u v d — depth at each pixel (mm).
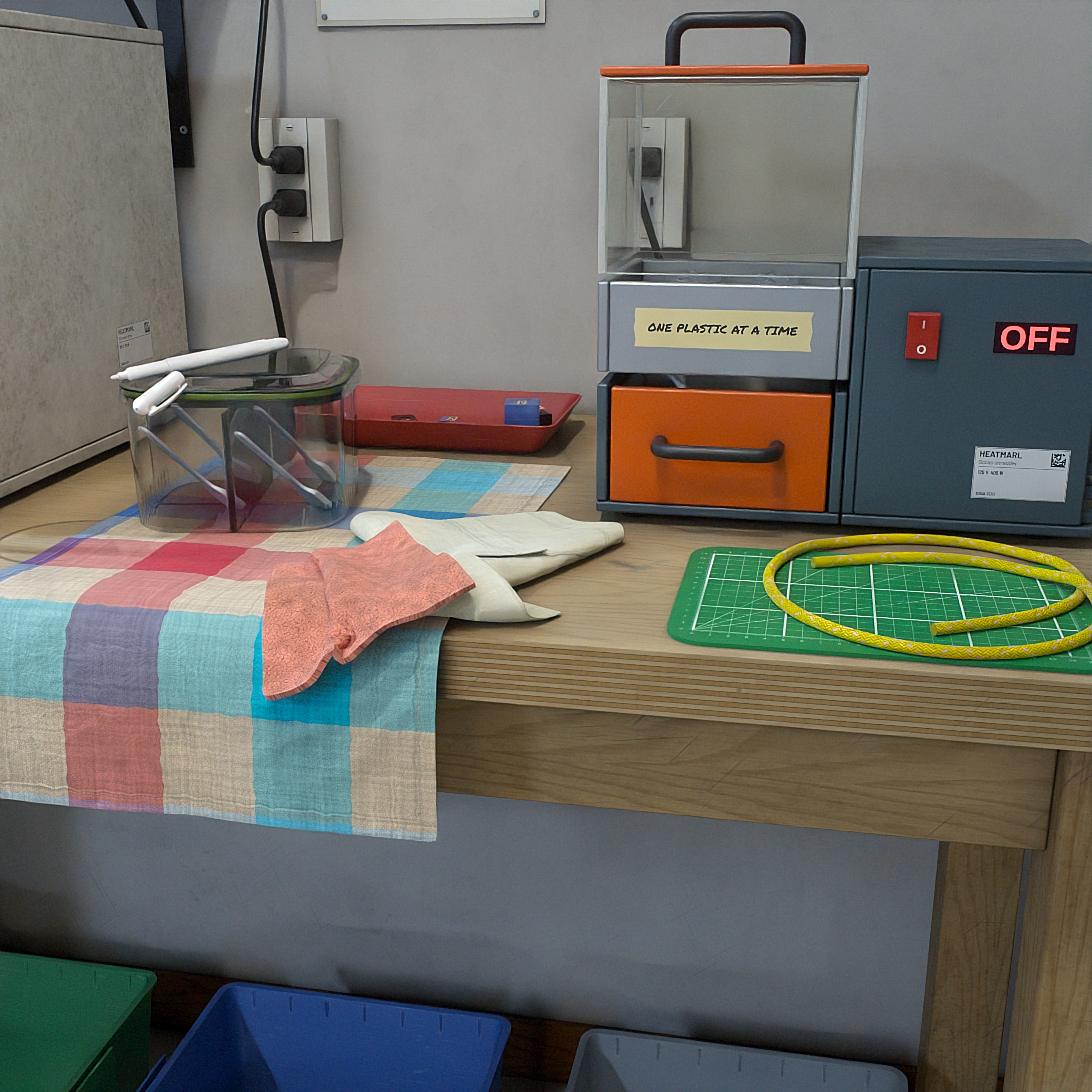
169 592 792
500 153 1272
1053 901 752
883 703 705
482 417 1267
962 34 1164
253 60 1292
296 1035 1385
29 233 1001
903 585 817
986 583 820
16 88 975
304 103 1295
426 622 751
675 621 758
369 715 744
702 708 726
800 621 758
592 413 1329
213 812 777
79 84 1056
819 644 724
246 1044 1399
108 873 1617
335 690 746
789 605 764
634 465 937
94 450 1110
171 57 1302
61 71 1030
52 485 1054
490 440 1142
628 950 1504
